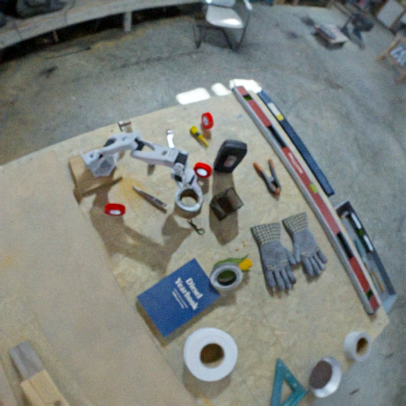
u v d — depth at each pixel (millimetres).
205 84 2408
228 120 1029
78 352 604
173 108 992
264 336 741
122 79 2221
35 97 1958
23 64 2074
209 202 872
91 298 669
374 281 1031
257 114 1042
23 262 657
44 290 645
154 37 2562
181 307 702
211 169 857
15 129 1807
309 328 778
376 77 3535
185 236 810
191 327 710
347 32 3807
